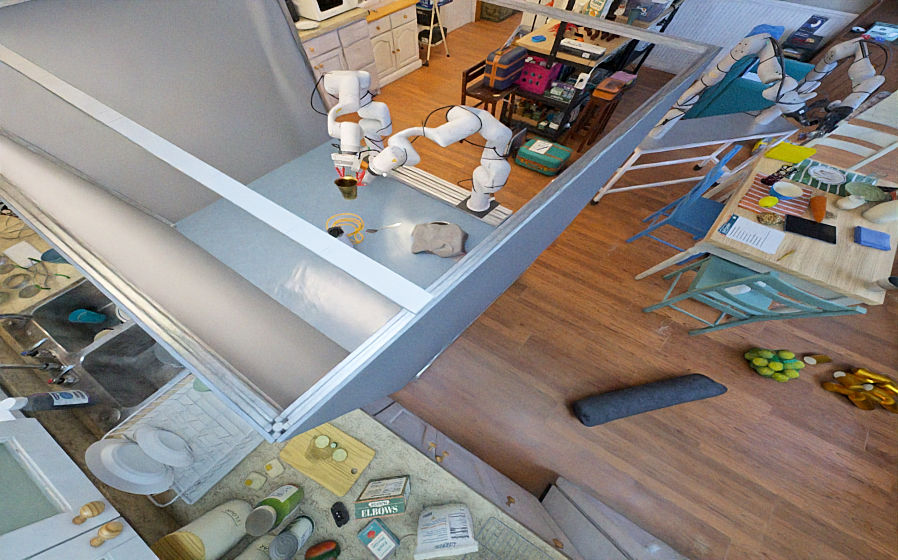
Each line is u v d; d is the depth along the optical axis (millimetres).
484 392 1886
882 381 1797
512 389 1895
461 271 384
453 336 1165
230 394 310
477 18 4511
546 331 2086
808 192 1756
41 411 975
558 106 2721
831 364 1967
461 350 2020
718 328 1876
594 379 1924
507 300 2205
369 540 853
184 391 1074
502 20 4542
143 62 1130
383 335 346
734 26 3168
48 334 1188
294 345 737
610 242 2466
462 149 3055
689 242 2464
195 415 1034
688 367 1960
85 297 1353
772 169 1859
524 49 2351
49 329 1219
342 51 2842
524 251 732
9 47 906
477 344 2041
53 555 451
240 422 1023
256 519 772
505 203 2684
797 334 2070
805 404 1847
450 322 663
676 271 2167
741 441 1748
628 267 2345
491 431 1777
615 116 3328
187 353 332
